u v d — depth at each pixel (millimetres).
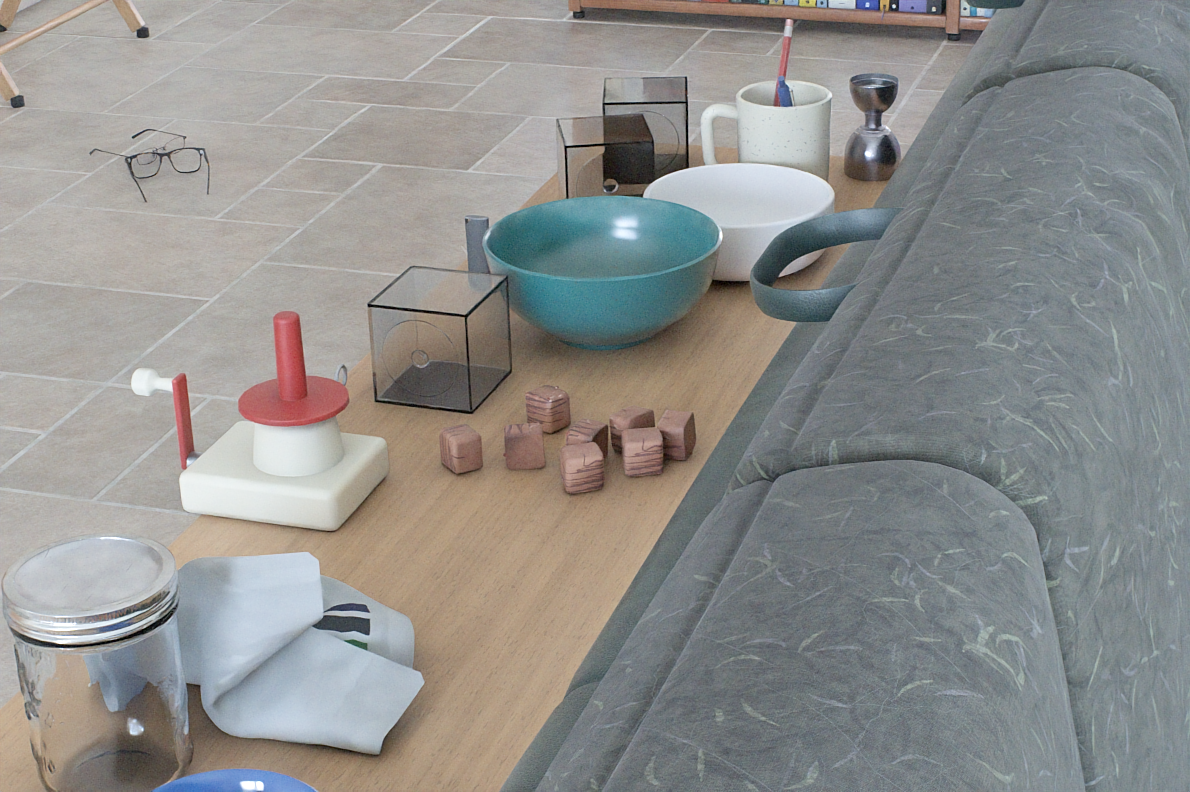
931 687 741
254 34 4918
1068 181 1171
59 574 1169
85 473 2980
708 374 1674
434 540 1452
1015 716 757
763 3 4803
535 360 1707
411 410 1632
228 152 4182
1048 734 786
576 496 1502
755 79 4502
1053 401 951
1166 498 1052
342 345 3343
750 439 1149
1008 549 837
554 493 1507
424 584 1400
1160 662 1016
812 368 1005
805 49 4685
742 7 4814
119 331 3417
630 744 733
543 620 1356
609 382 1666
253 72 4652
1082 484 935
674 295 1671
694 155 2131
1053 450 922
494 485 1520
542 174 4016
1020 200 1149
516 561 1423
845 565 807
